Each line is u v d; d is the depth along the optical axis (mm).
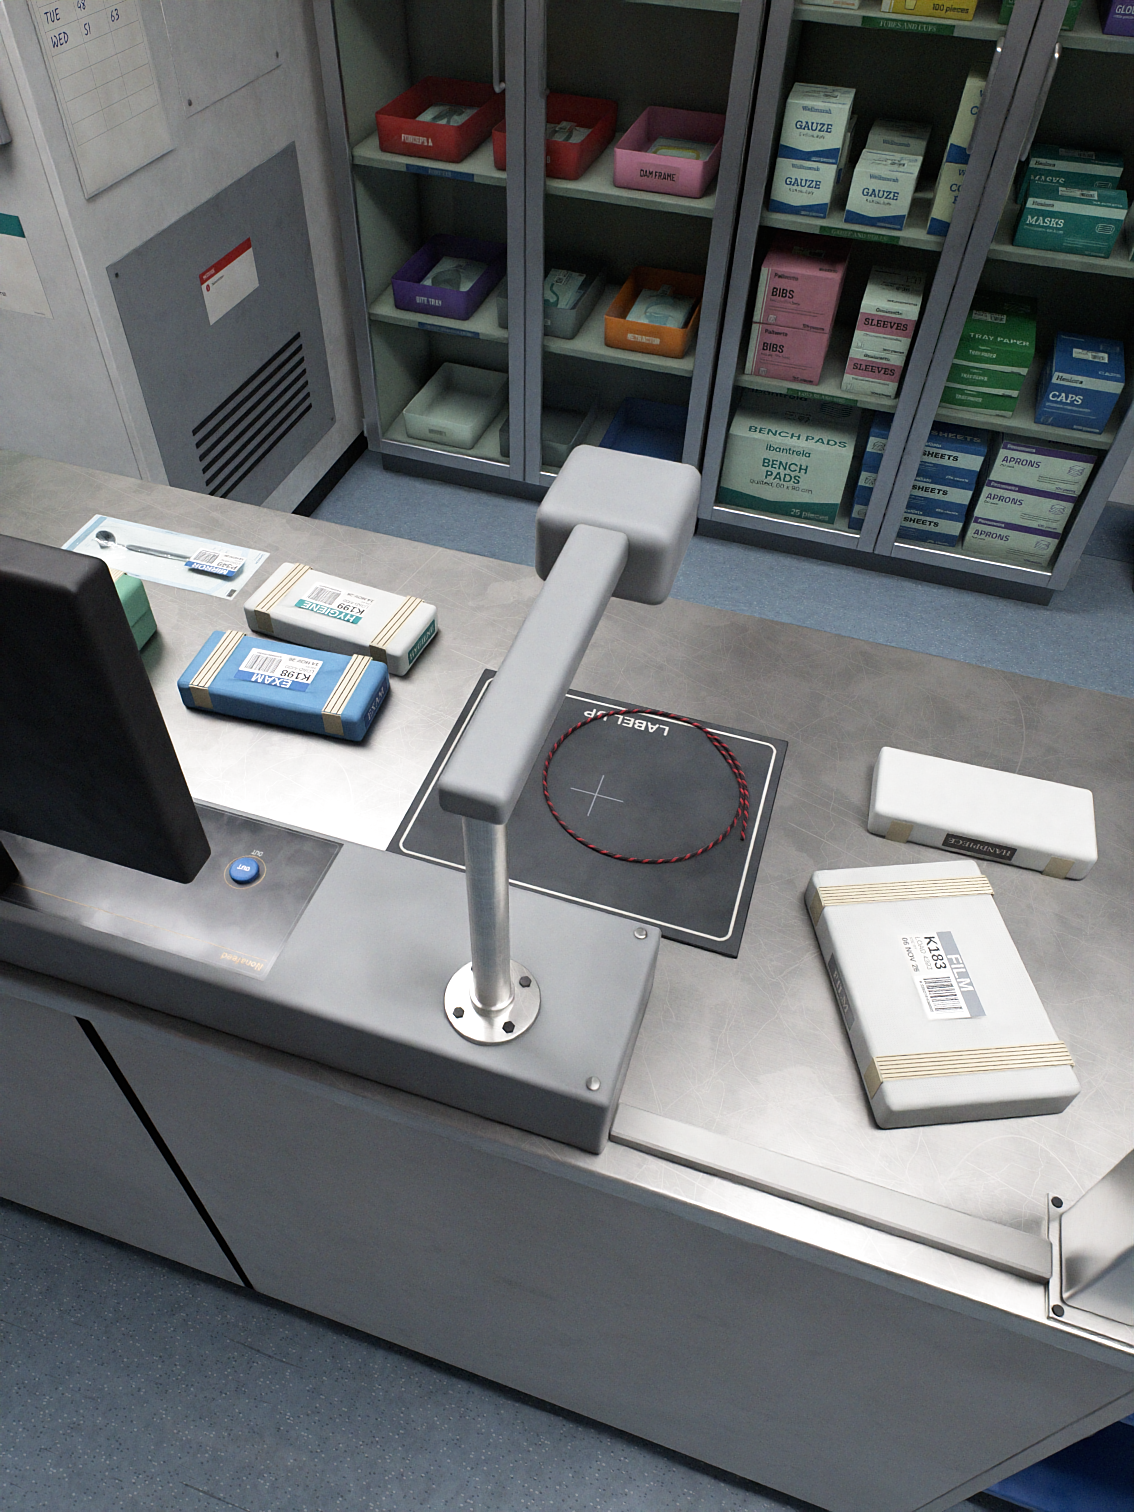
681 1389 1109
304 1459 1381
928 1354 817
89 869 808
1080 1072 809
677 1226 795
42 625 539
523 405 2598
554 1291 1007
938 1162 758
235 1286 1518
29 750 632
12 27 1525
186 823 670
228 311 2178
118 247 1831
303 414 2569
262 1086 860
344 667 1041
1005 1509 1368
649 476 740
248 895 796
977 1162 759
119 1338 1471
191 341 2084
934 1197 742
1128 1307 666
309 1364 1454
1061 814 937
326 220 2464
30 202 1711
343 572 1202
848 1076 801
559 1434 1407
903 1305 765
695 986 850
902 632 2543
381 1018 730
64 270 1783
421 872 815
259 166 2162
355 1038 740
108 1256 1542
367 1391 1434
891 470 2420
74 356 1907
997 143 1970
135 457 2037
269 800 970
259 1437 1396
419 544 1242
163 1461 1377
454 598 1175
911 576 2681
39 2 1555
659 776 997
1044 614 2603
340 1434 1401
